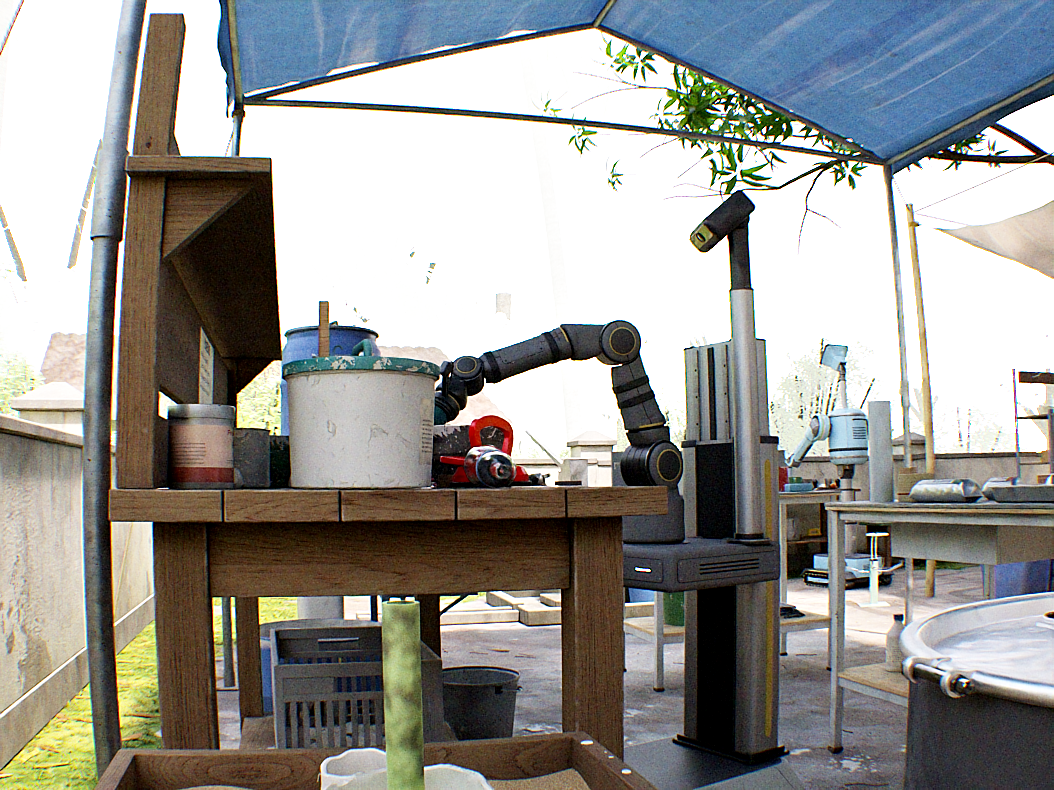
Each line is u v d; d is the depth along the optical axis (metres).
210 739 0.980
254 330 2.036
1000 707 0.449
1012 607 0.727
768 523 1.876
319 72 3.934
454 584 1.082
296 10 3.190
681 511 1.830
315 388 1.082
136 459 0.959
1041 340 24.480
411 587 1.069
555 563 1.115
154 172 0.972
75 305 19.499
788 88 4.360
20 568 2.685
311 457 1.083
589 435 7.905
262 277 1.519
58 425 3.601
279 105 3.885
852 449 6.845
